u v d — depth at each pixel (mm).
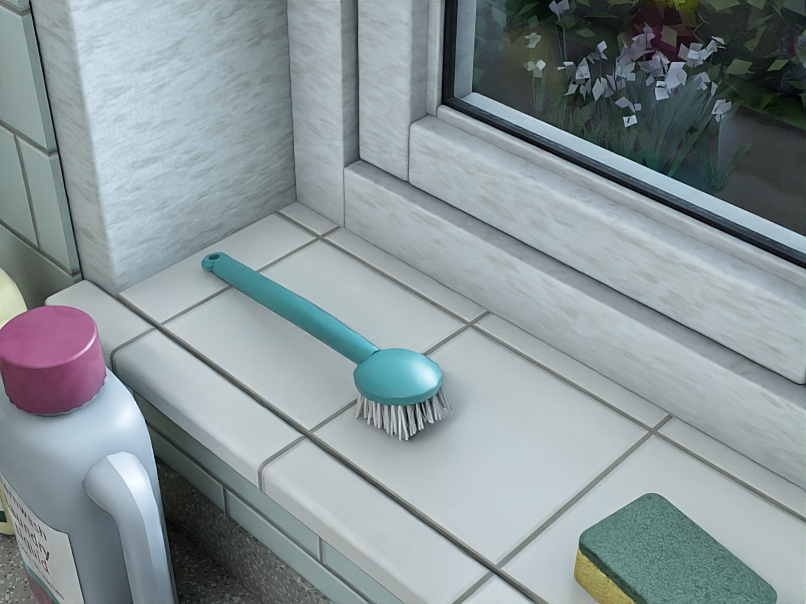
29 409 673
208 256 846
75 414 682
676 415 731
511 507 671
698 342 705
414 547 647
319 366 767
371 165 864
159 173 807
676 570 596
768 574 635
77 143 765
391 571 637
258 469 698
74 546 700
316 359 773
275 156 885
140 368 764
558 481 688
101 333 792
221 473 812
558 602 619
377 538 652
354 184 861
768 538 655
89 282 838
